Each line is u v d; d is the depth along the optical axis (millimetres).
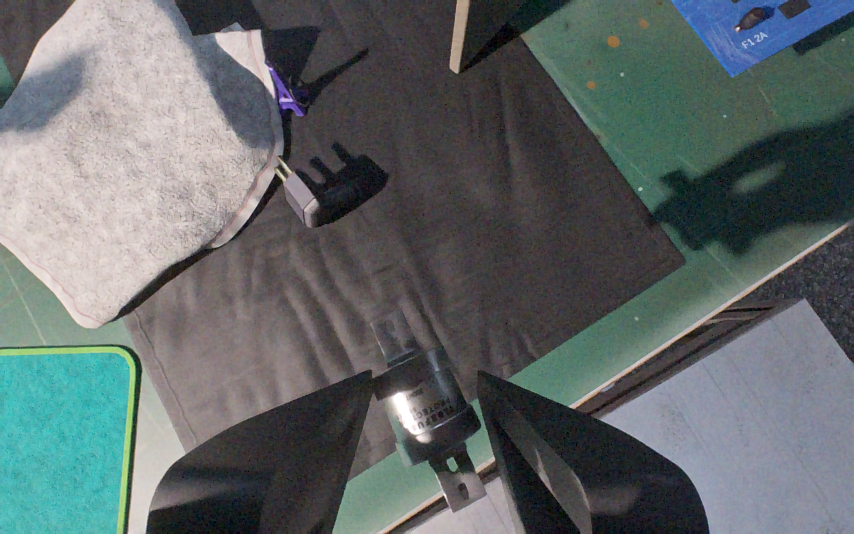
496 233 280
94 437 257
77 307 262
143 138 261
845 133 291
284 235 281
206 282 275
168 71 260
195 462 68
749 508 313
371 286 274
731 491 316
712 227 279
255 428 83
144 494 252
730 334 349
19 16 318
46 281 274
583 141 291
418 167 290
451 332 267
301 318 271
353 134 295
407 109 298
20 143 253
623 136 293
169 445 257
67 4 319
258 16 315
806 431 323
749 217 280
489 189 285
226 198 272
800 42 305
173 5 282
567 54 306
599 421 87
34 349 268
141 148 260
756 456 320
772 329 338
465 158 290
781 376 331
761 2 225
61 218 257
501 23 300
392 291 273
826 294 1010
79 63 261
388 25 311
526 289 272
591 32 309
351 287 274
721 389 330
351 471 252
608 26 310
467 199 284
